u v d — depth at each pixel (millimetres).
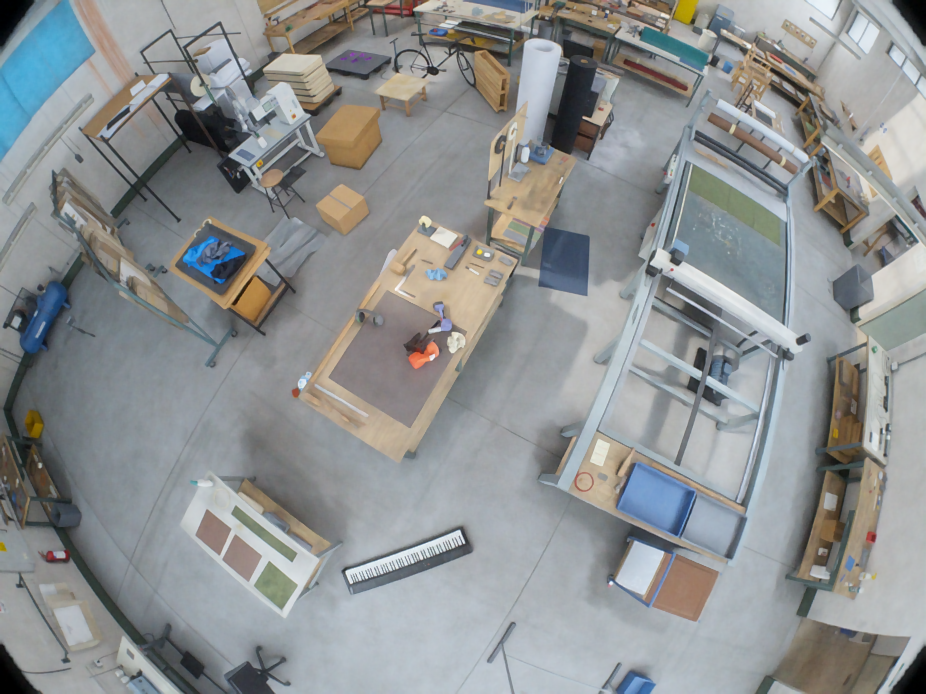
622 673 2610
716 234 3306
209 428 3469
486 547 3126
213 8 3891
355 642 2771
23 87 1576
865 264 4376
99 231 2708
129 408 3511
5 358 3127
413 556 3048
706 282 2845
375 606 2912
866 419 2604
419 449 3444
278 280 3819
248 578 2319
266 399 3594
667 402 3584
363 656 2720
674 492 2456
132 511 3079
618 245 4255
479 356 3764
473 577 3026
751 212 3451
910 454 2050
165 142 4824
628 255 4207
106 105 3100
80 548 2804
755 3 5531
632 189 4600
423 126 5008
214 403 3567
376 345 2850
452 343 2799
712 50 6743
